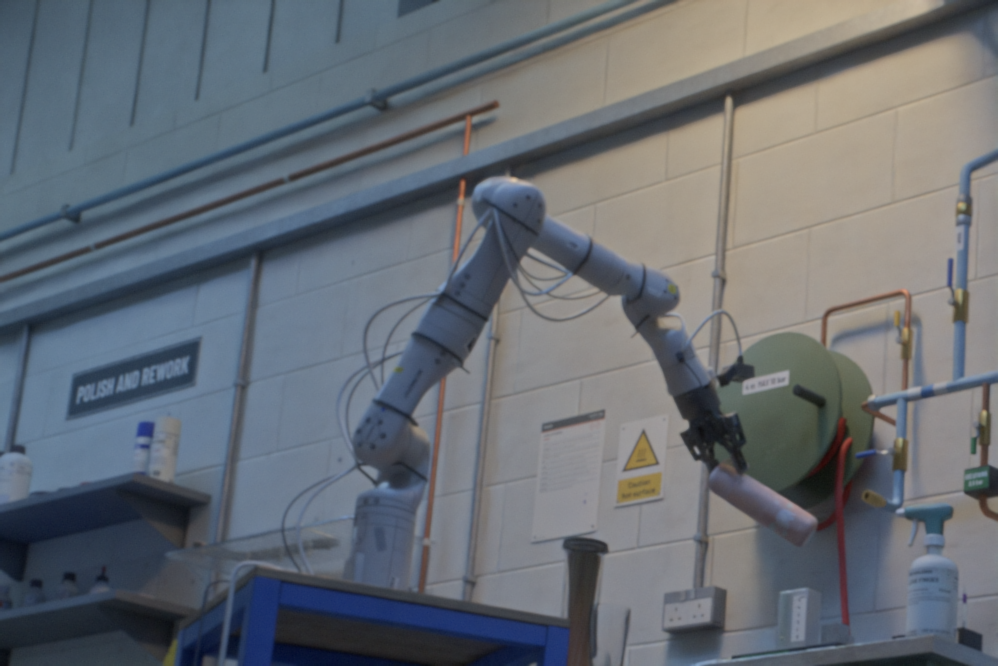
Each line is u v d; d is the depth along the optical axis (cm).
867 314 408.0
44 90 662.8
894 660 313.9
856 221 416.1
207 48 609.7
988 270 391.5
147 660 531.2
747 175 439.2
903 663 314.6
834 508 400.8
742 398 397.7
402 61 527.3
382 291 509.1
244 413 532.4
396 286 506.1
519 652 299.5
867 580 391.1
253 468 524.0
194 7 619.5
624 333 451.0
